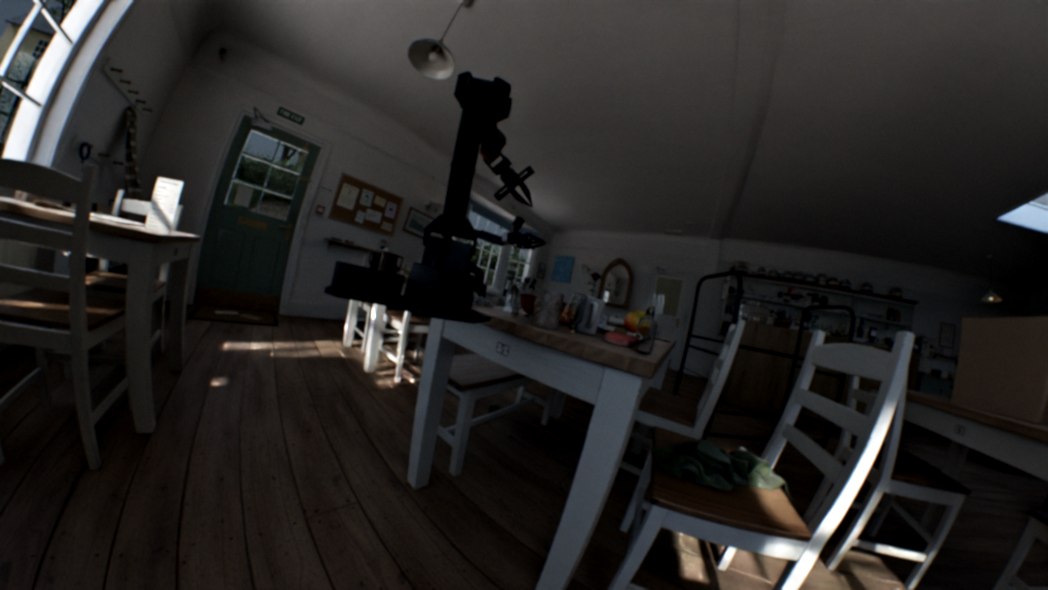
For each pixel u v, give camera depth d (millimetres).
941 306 1571
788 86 1105
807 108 1172
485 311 681
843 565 350
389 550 492
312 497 558
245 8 933
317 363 1489
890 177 1174
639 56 1400
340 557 415
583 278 5907
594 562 573
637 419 957
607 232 5645
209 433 557
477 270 1084
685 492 416
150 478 277
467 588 441
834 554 378
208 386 771
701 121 1807
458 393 938
